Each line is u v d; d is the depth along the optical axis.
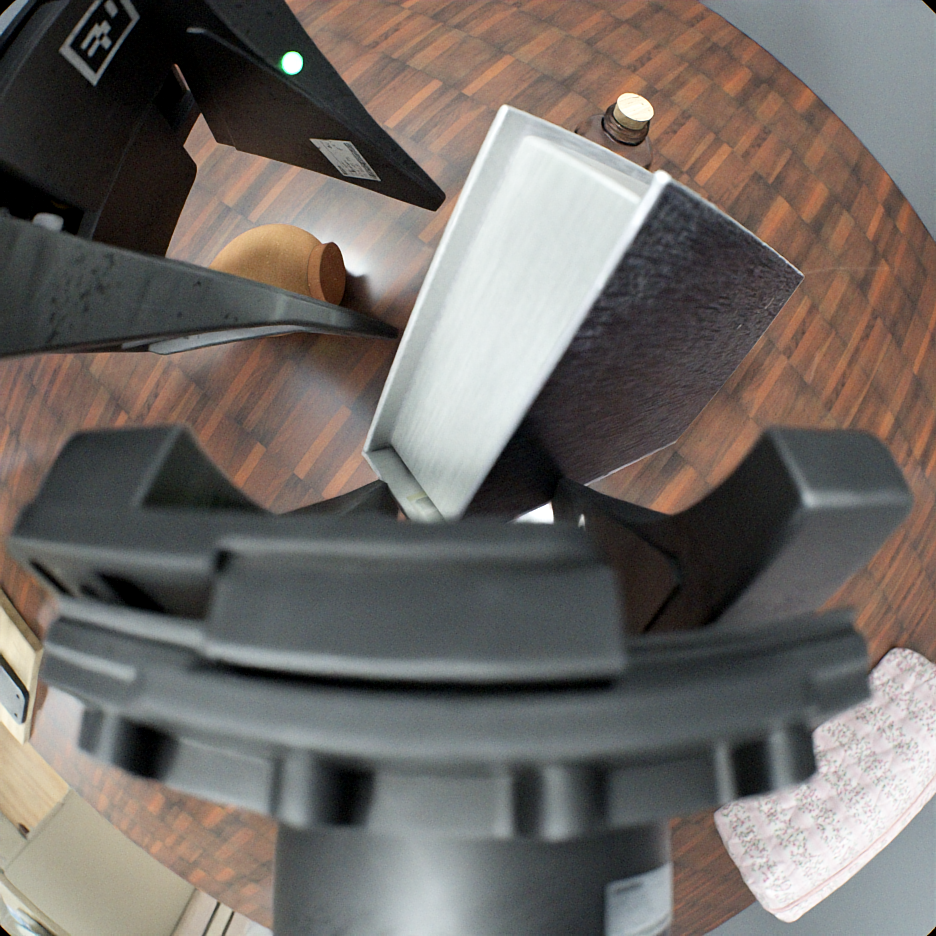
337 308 0.113
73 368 0.260
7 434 0.266
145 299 0.071
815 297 0.251
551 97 0.238
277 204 0.248
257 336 0.131
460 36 0.232
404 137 0.243
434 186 0.123
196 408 0.263
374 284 0.255
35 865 0.459
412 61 0.235
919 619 0.279
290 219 0.250
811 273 0.249
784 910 0.189
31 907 0.324
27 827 1.261
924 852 0.178
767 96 0.231
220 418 0.264
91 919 0.453
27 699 0.274
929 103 0.130
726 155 0.240
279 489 0.269
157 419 0.264
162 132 0.081
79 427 0.265
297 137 0.103
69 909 0.425
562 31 0.230
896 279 0.246
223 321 0.089
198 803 0.303
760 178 0.242
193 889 0.800
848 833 0.181
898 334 0.251
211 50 0.060
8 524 0.275
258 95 0.080
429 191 0.123
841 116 0.225
